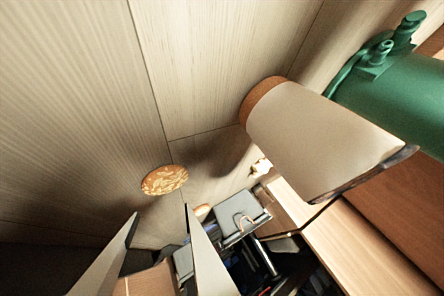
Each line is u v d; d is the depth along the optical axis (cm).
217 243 250.9
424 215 56.0
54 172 10.8
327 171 8.9
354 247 66.6
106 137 10.7
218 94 13.0
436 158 17.8
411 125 17.6
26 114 7.5
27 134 8.2
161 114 11.6
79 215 16.3
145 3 6.6
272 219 87.7
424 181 53.4
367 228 73.7
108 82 8.2
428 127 16.5
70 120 8.7
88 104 8.5
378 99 19.3
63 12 5.7
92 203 15.9
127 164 14.0
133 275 25.3
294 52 13.7
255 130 13.7
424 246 58.6
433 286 60.9
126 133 11.3
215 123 15.9
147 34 7.5
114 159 12.7
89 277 6.6
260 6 9.1
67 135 9.3
